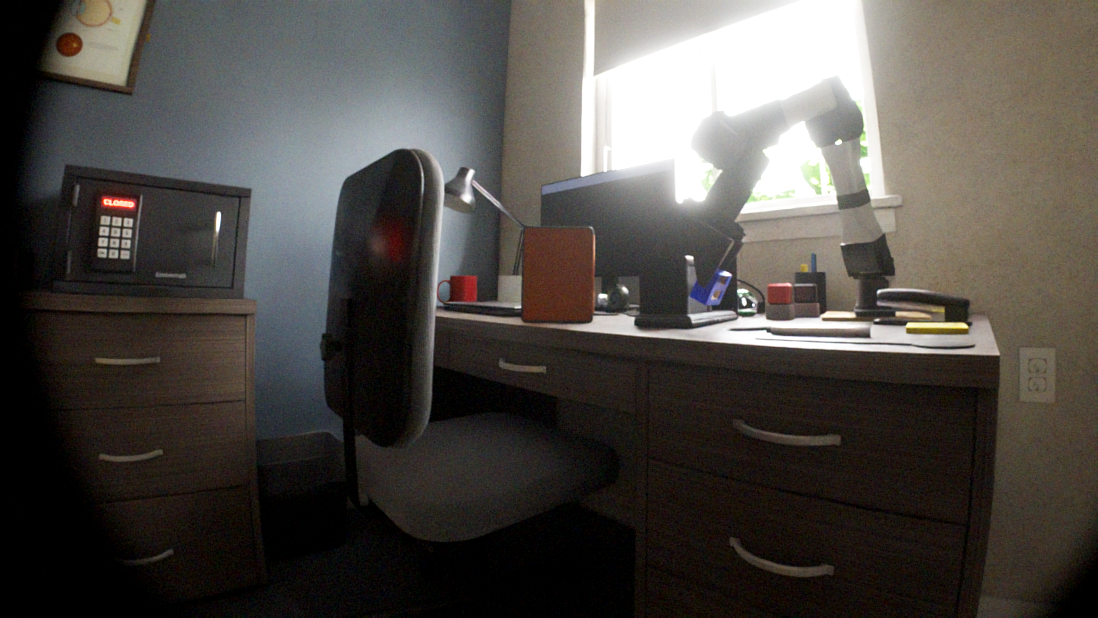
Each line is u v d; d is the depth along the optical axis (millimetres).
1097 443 696
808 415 478
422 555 1191
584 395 696
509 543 1294
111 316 736
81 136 955
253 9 1313
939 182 957
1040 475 758
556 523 1432
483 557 876
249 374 931
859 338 533
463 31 1942
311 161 1455
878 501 418
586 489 816
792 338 535
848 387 454
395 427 622
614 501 1466
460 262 1867
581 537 1344
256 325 1292
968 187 916
